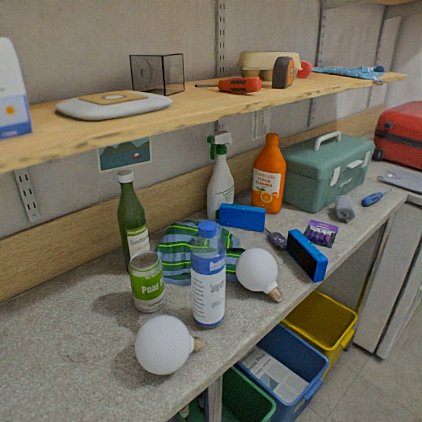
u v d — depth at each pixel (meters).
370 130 1.822
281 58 0.696
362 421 1.261
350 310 1.437
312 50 1.167
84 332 0.608
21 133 0.393
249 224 0.914
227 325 0.626
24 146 0.359
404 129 1.296
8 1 0.514
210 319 0.599
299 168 0.969
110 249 0.832
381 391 1.369
